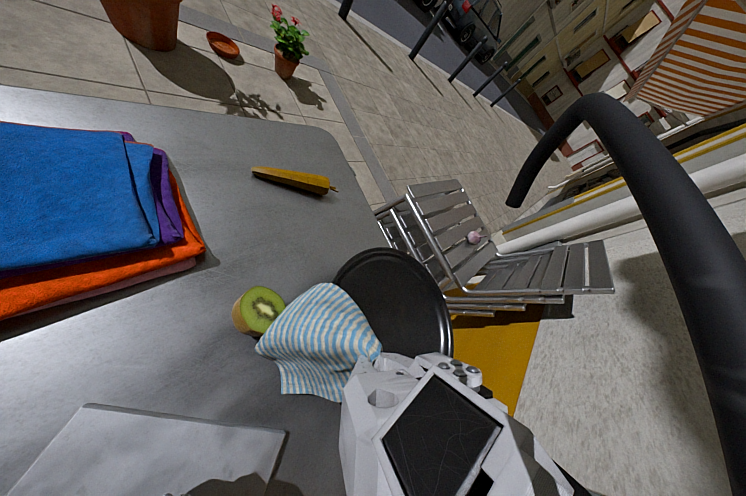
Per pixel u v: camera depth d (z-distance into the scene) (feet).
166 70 3.529
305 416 0.803
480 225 2.997
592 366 1.246
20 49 2.578
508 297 1.884
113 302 0.635
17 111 0.669
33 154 0.598
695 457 0.737
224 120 1.072
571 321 1.704
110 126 0.792
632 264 2.057
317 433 0.805
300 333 0.639
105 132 0.741
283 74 5.026
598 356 1.290
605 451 0.864
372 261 1.085
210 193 0.905
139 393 0.600
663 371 1.040
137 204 0.673
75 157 0.644
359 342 0.543
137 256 0.669
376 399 0.289
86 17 3.132
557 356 1.439
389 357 0.498
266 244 0.961
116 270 0.624
